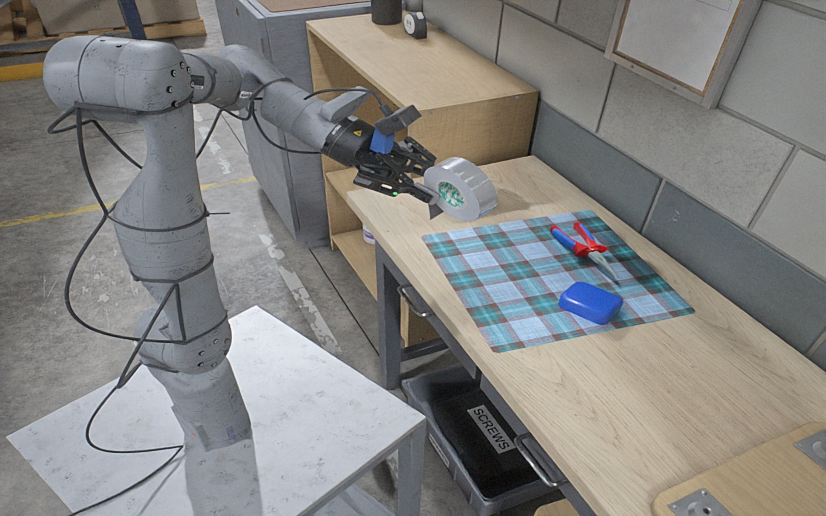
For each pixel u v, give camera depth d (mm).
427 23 1836
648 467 901
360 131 864
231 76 802
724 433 948
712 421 965
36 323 2196
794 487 861
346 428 1066
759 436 945
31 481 1726
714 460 911
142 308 2262
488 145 1547
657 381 1024
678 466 903
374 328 2202
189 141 651
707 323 1131
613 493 868
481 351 1070
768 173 1023
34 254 2491
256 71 868
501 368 1041
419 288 1222
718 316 1145
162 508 950
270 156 2349
